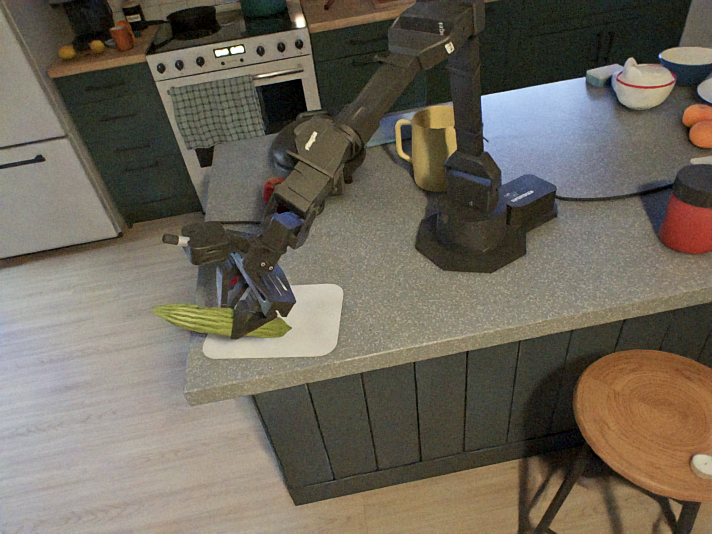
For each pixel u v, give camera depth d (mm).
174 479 1702
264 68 2446
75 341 2278
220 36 2411
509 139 1283
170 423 1877
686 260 876
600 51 2695
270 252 639
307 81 2515
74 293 2548
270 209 640
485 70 2673
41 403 2026
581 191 1071
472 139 833
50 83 2367
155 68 2376
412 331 829
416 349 810
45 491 1727
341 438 1395
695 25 2683
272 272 662
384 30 2465
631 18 2610
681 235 872
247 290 955
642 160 1134
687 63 1426
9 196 2561
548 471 1568
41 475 1776
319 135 621
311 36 2432
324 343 829
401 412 1362
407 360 824
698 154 1125
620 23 2618
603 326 1263
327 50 2483
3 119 2328
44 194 2582
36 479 1766
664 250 902
